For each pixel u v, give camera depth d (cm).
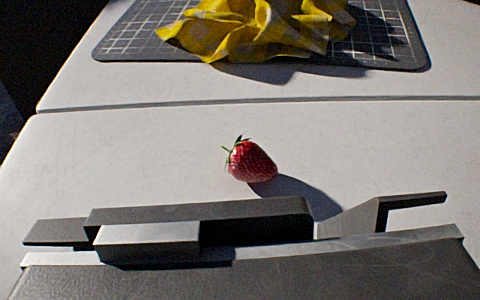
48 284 7.1
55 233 8.7
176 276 7.2
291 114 38.0
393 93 39.0
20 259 28.6
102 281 7.1
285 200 8.4
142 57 47.9
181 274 7.2
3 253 29.1
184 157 35.1
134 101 41.9
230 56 44.9
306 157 33.8
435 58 43.2
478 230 26.7
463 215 27.8
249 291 6.7
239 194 31.6
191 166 34.3
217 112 39.2
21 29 99.2
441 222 27.7
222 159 34.5
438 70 41.4
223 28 48.1
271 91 40.9
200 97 41.2
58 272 7.4
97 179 34.1
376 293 6.3
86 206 32.0
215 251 7.8
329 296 6.4
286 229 8.1
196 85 42.9
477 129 34.3
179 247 7.5
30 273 7.4
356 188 30.9
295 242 7.9
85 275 7.3
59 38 108.7
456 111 36.3
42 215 31.7
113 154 36.3
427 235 7.6
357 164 32.7
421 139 34.0
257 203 8.4
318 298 6.4
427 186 30.2
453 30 47.8
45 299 6.7
